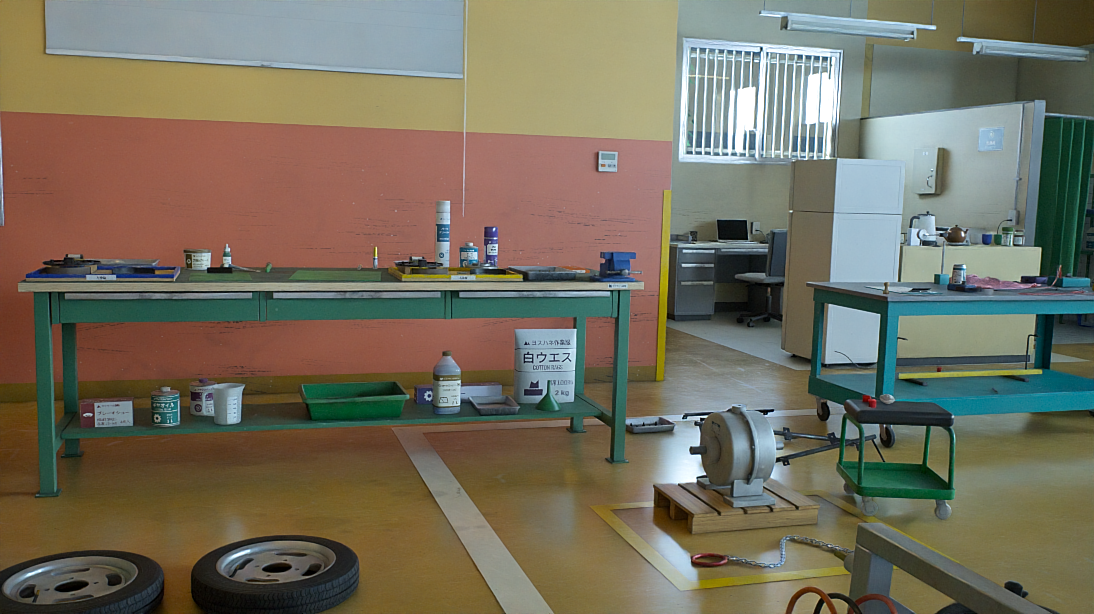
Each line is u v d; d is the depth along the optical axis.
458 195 5.766
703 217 9.966
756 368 6.843
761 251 9.422
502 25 5.726
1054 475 4.337
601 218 6.042
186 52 5.239
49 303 3.620
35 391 5.228
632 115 6.023
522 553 3.230
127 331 5.326
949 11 10.520
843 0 10.137
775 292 9.670
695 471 4.246
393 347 5.760
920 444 4.826
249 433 4.685
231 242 5.428
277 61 5.378
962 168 8.898
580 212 5.997
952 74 10.623
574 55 5.872
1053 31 10.939
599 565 3.144
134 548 3.181
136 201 5.263
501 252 5.882
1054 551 3.384
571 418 4.899
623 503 3.773
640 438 4.793
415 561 3.136
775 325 9.167
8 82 5.023
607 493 3.901
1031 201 8.190
